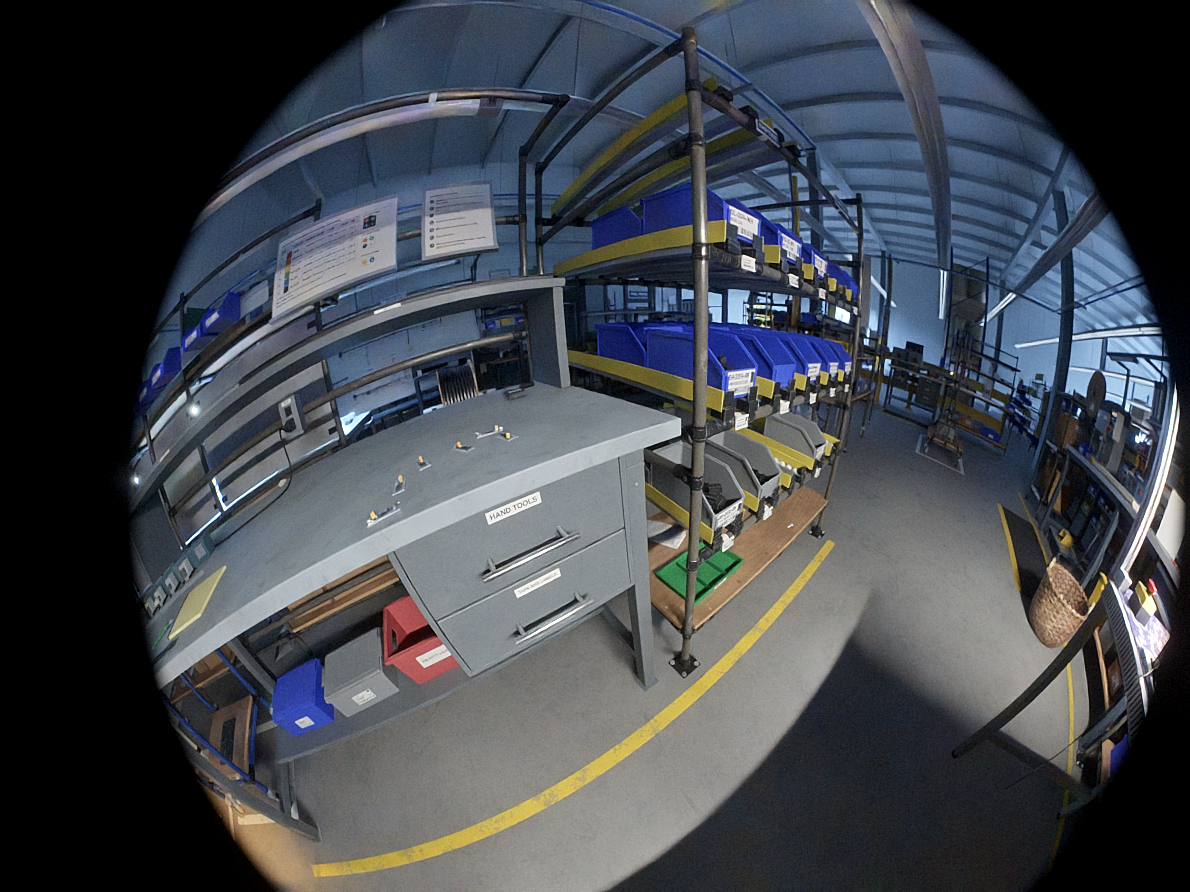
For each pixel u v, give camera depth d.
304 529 0.256
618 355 0.854
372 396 1.902
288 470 0.568
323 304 0.587
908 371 3.880
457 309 0.645
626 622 1.229
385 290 4.135
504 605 0.468
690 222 0.489
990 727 0.376
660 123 0.386
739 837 0.519
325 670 0.511
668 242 0.546
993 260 4.126
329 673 0.510
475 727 0.783
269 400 0.439
